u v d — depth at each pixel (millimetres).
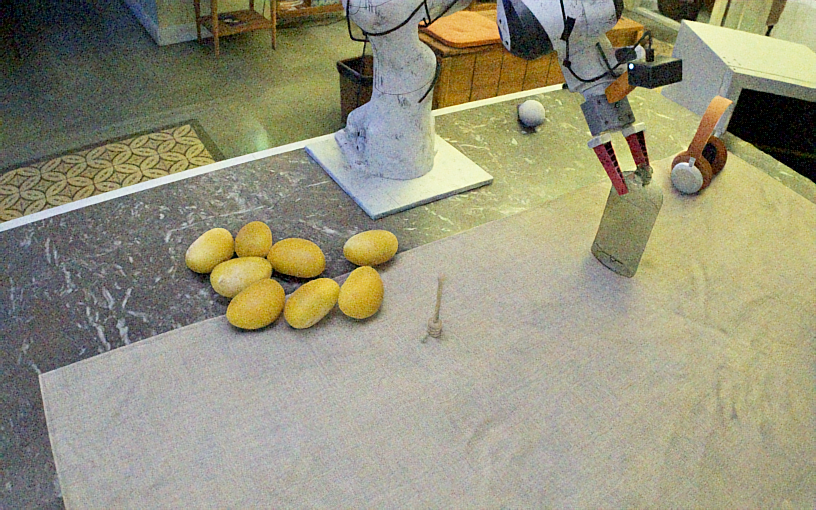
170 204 1038
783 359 846
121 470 635
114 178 2372
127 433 674
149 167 2452
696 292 957
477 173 1168
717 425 745
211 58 3411
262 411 721
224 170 1135
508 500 651
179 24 3550
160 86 3079
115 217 997
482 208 1098
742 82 1490
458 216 1073
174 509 607
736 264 1027
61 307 822
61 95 2955
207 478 636
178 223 997
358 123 1146
